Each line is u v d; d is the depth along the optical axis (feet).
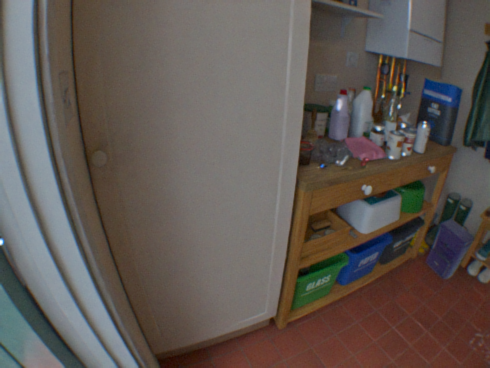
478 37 4.678
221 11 1.920
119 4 1.576
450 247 4.911
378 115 5.493
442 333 3.924
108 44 1.678
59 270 1.159
